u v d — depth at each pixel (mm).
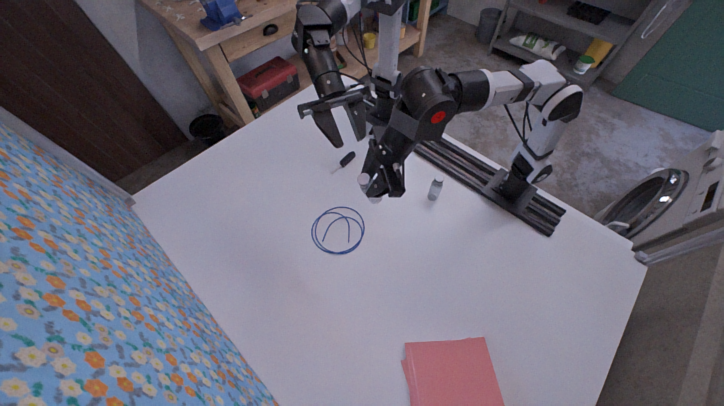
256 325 641
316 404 563
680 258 803
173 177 865
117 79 1558
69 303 308
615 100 2336
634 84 2217
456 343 581
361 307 662
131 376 299
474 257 729
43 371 226
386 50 758
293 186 848
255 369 595
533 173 664
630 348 729
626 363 706
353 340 625
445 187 847
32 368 220
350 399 568
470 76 362
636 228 1113
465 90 357
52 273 324
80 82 1453
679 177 1086
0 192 363
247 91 1756
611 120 2208
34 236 349
